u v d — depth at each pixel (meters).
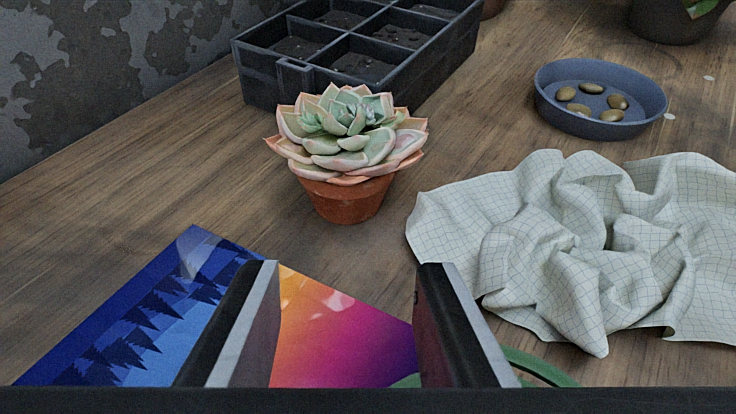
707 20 0.446
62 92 0.331
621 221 0.263
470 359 0.075
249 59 0.344
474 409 0.050
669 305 0.223
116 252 0.272
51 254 0.270
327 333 0.237
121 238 0.279
